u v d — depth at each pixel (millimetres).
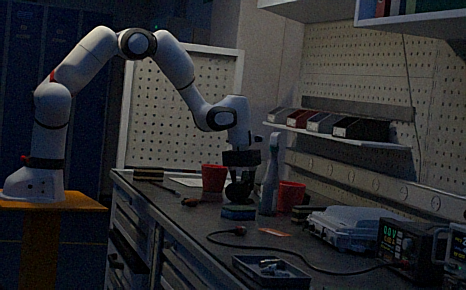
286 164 3391
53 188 2455
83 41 2483
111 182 7260
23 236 2532
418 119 2474
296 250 1951
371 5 2254
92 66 2476
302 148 3348
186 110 3304
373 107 2741
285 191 2533
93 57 2469
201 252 1866
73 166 6680
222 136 3369
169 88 3270
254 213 2347
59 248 5296
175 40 2574
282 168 3708
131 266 2668
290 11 3207
